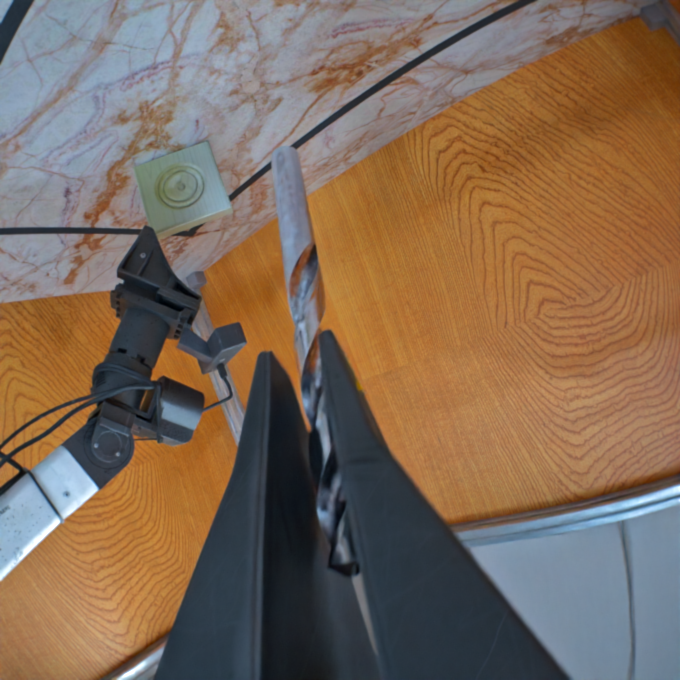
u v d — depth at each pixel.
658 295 0.543
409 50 0.476
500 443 0.734
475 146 0.662
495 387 0.724
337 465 0.086
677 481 0.535
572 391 0.648
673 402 0.550
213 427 1.031
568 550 0.848
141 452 0.849
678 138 0.468
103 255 0.729
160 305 0.427
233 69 0.410
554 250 0.627
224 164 0.612
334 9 0.364
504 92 0.612
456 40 0.474
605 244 0.578
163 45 0.331
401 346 0.813
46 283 0.718
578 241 0.602
